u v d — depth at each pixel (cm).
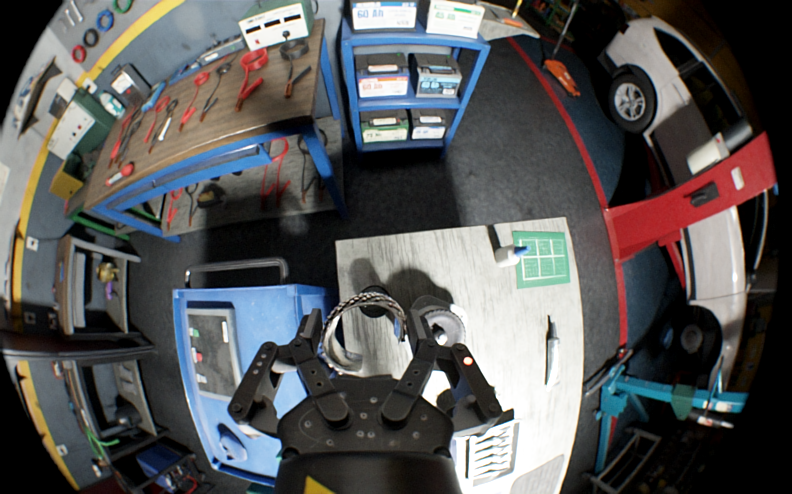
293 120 52.9
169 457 67.3
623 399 78.3
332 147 129.5
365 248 46.0
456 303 43.6
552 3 204.8
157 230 109.5
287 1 47.6
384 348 41.4
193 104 55.8
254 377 9.5
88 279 80.3
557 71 179.6
